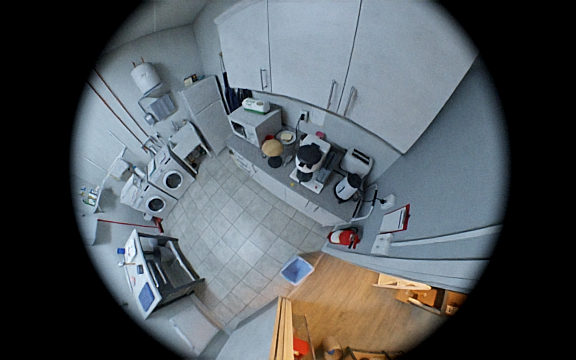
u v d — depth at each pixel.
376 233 0.551
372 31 0.158
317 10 0.175
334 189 0.890
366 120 0.481
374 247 0.432
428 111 0.215
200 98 1.246
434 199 0.225
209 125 1.684
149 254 0.543
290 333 0.286
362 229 0.769
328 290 0.935
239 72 0.675
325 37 0.274
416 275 0.116
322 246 1.367
